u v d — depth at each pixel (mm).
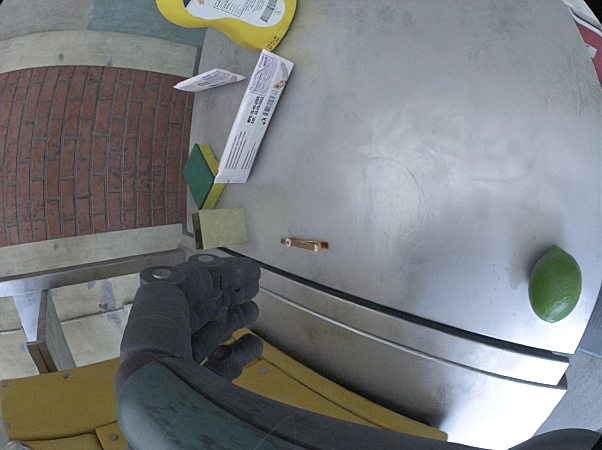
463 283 155
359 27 178
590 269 79
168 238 1374
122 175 1095
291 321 276
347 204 216
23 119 577
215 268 80
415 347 183
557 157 95
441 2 121
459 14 116
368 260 208
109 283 1118
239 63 292
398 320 193
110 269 335
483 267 144
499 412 123
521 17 76
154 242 1309
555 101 85
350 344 226
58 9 361
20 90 497
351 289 221
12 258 648
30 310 232
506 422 115
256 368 236
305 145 237
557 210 101
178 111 1250
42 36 454
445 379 163
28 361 665
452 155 152
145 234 1259
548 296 84
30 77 518
